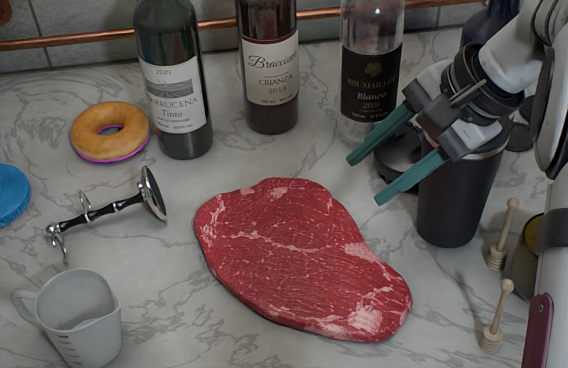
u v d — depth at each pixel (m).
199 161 0.954
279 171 0.935
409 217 0.873
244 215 0.861
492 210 0.875
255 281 0.797
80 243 0.865
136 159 0.961
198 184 0.925
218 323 0.780
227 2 1.061
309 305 0.772
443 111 0.558
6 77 1.096
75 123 0.965
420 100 0.645
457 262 0.823
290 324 0.769
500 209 0.875
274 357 0.749
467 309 0.780
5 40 1.062
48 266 0.843
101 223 0.886
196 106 0.897
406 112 0.670
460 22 1.137
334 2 1.083
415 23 1.128
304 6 1.082
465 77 0.594
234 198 0.883
